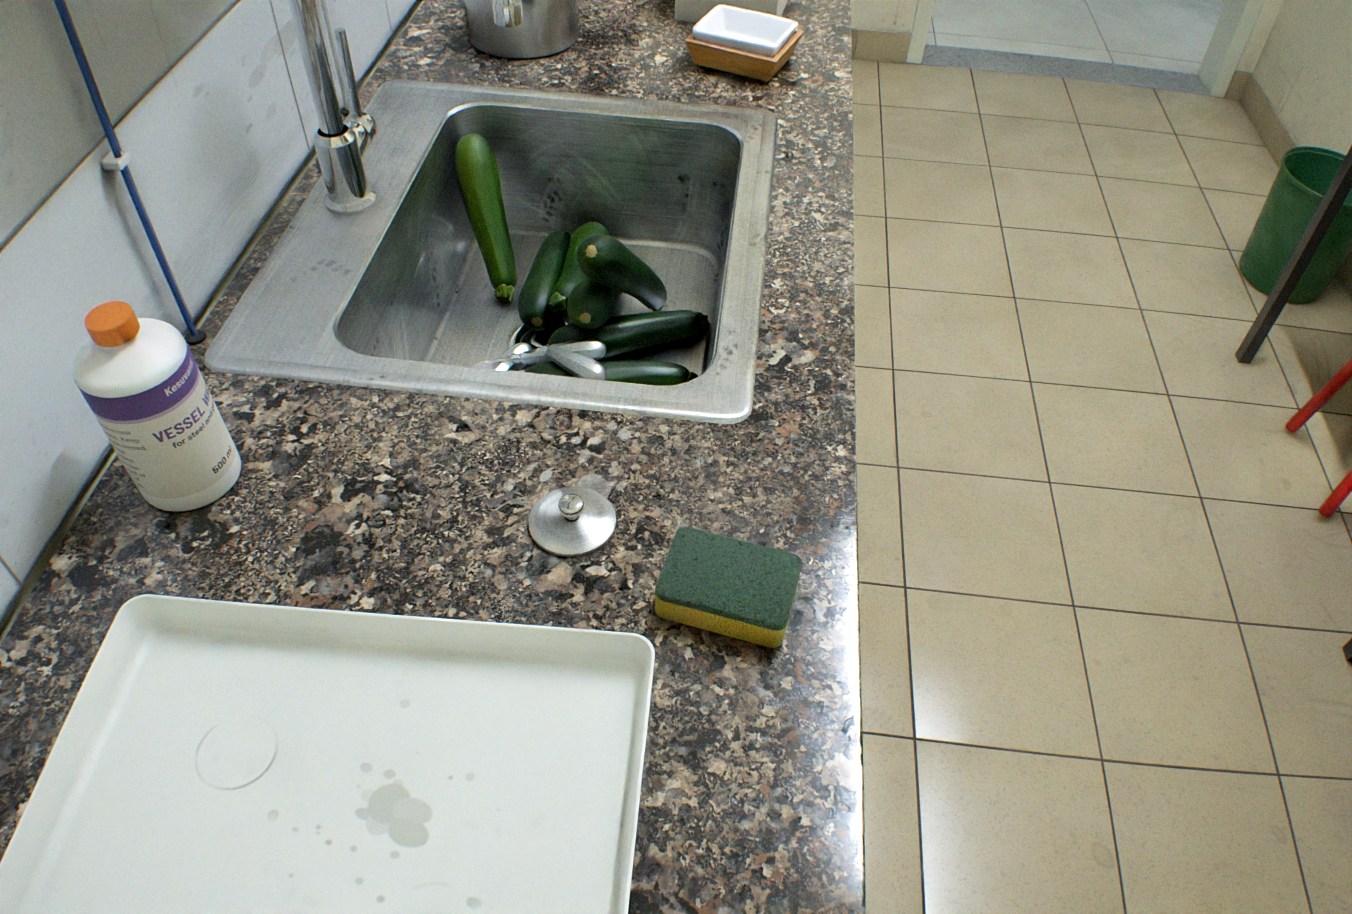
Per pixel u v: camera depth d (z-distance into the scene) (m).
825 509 0.752
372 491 0.751
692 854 0.572
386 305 0.991
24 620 0.664
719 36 1.185
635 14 1.328
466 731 0.617
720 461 0.783
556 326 1.148
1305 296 2.310
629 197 1.221
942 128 2.833
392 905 0.546
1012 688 1.613
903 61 3.092
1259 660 1.658
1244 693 1.615
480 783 0.595
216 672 0.640
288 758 0.602
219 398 0.814
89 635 0.658
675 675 0.651
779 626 0.644
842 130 1.136
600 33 1.287
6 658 0.643
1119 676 1.633
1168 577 1.774
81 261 0.712
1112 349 2.196
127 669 0.635
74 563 0.698
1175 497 1.904
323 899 0.546
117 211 0.748
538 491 0.756
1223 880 1.401
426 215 1.086
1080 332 2.232
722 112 1.152
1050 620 1.705
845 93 1.196
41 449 0.690
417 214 1.060
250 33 0.913
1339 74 2.471
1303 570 1.791
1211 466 1.962
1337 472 1.961
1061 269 2.392
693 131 1.150
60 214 0.680
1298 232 2.196
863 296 2.303
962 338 2.208
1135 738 1.557
